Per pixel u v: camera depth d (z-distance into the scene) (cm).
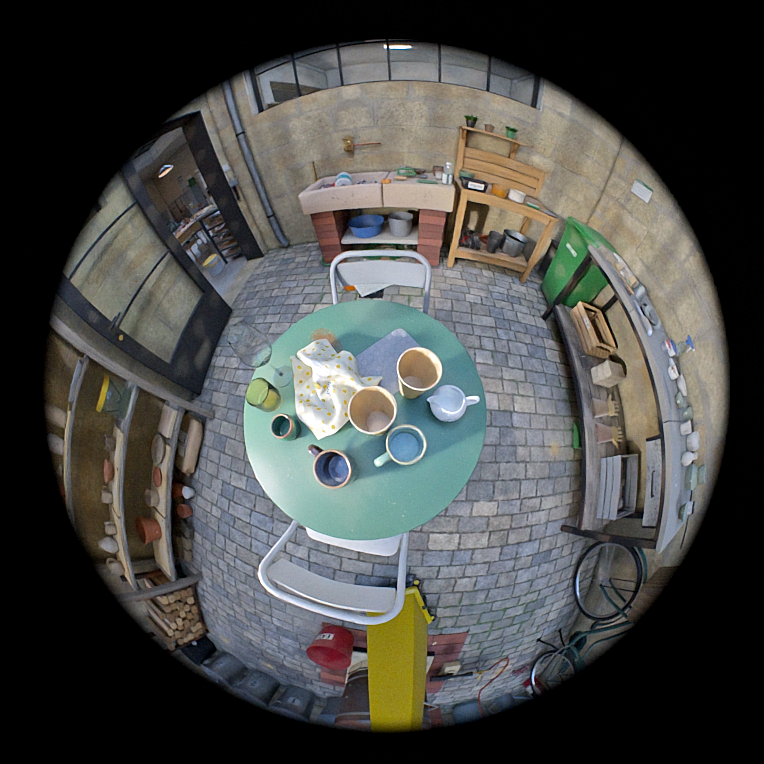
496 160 86.7
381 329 60.1
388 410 46.3
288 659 48.5
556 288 134.3
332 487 36.4
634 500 51.8
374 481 45.1
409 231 154.4
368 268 73.7
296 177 121.2
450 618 71.4
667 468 23.4
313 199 111.2
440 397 50.8
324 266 180.8
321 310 64.4
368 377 50.2
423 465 46.0
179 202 258.9
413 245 188.0
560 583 67.5
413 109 58.0
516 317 148.8
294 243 202.0
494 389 127.0
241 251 198.0
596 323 112.7
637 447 70.3
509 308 152.4
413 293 159.6
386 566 90.6
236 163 86.0
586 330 105.4
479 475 108.0
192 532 89.1
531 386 126.2
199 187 247.9
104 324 35.8
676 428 25.5
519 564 82.1
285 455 47.8
